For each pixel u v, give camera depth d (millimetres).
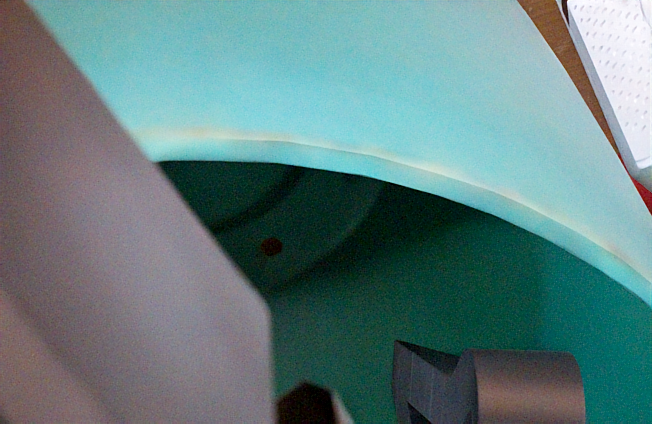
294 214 503
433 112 219
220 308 63
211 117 198
